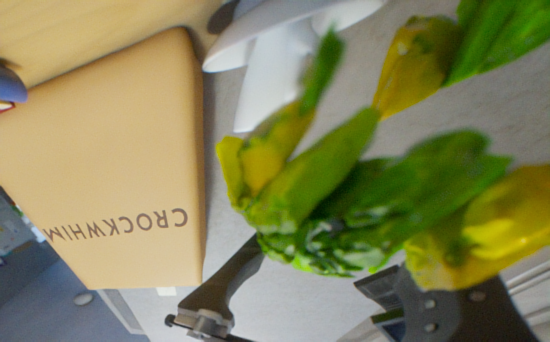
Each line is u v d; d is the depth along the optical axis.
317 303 0.539
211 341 0.113
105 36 0.116
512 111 0.214
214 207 0.353
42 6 0.083
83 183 0.215
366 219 0.063
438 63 0.085
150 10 0.103
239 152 0.080
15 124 0.178
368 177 0.064
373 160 0.063
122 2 0.093
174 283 0.342
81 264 0.336
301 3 0.093
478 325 0.066
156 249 0.283
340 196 0.070
